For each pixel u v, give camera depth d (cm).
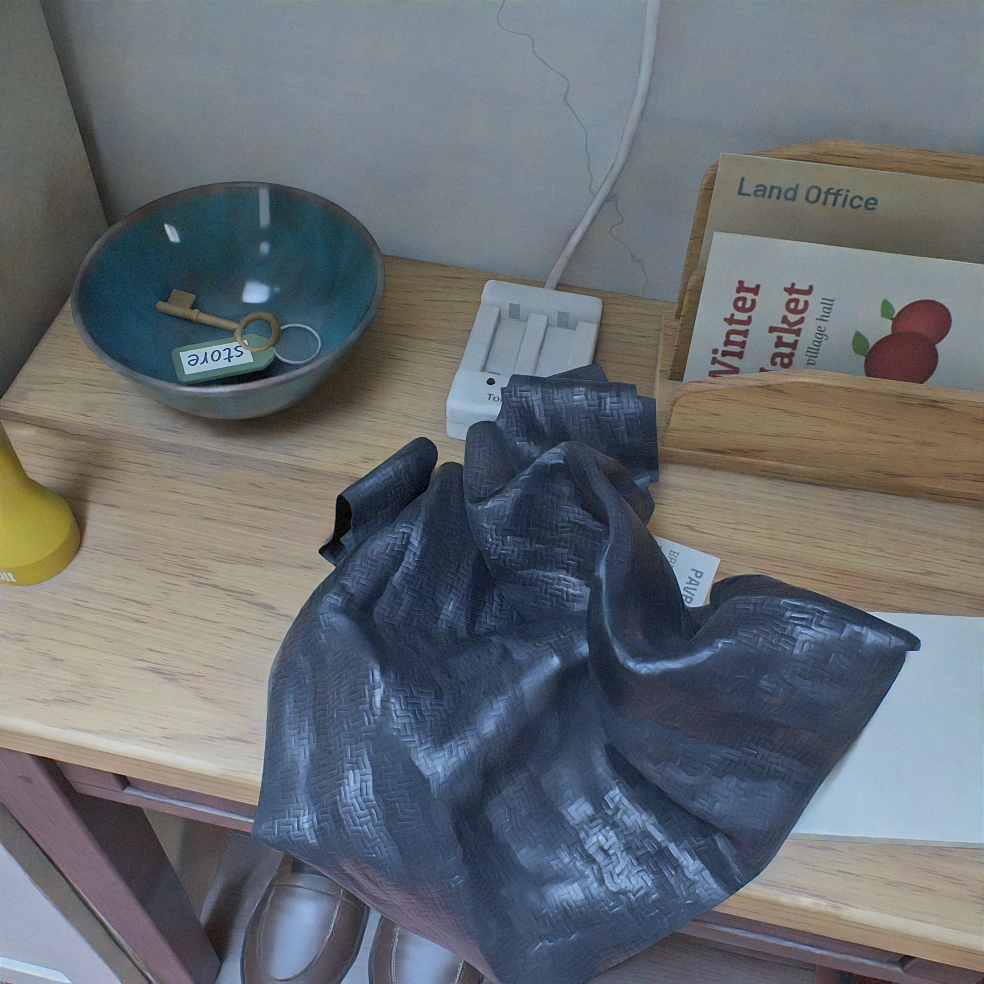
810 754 41.0
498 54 55.4
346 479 55.2
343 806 41.9
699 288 53.0
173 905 81.4
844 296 51.3
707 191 54.1
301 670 45.2
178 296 58.0
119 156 65.8
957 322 51.3
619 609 40.4
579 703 44.8
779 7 50.5
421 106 58.6
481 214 63.3
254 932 96.6
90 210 65.4
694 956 99.3
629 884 43.4
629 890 43.3
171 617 50.1
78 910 83.3
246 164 64.2
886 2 49.3
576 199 61.1
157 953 84.5
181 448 56.2
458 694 43.2
